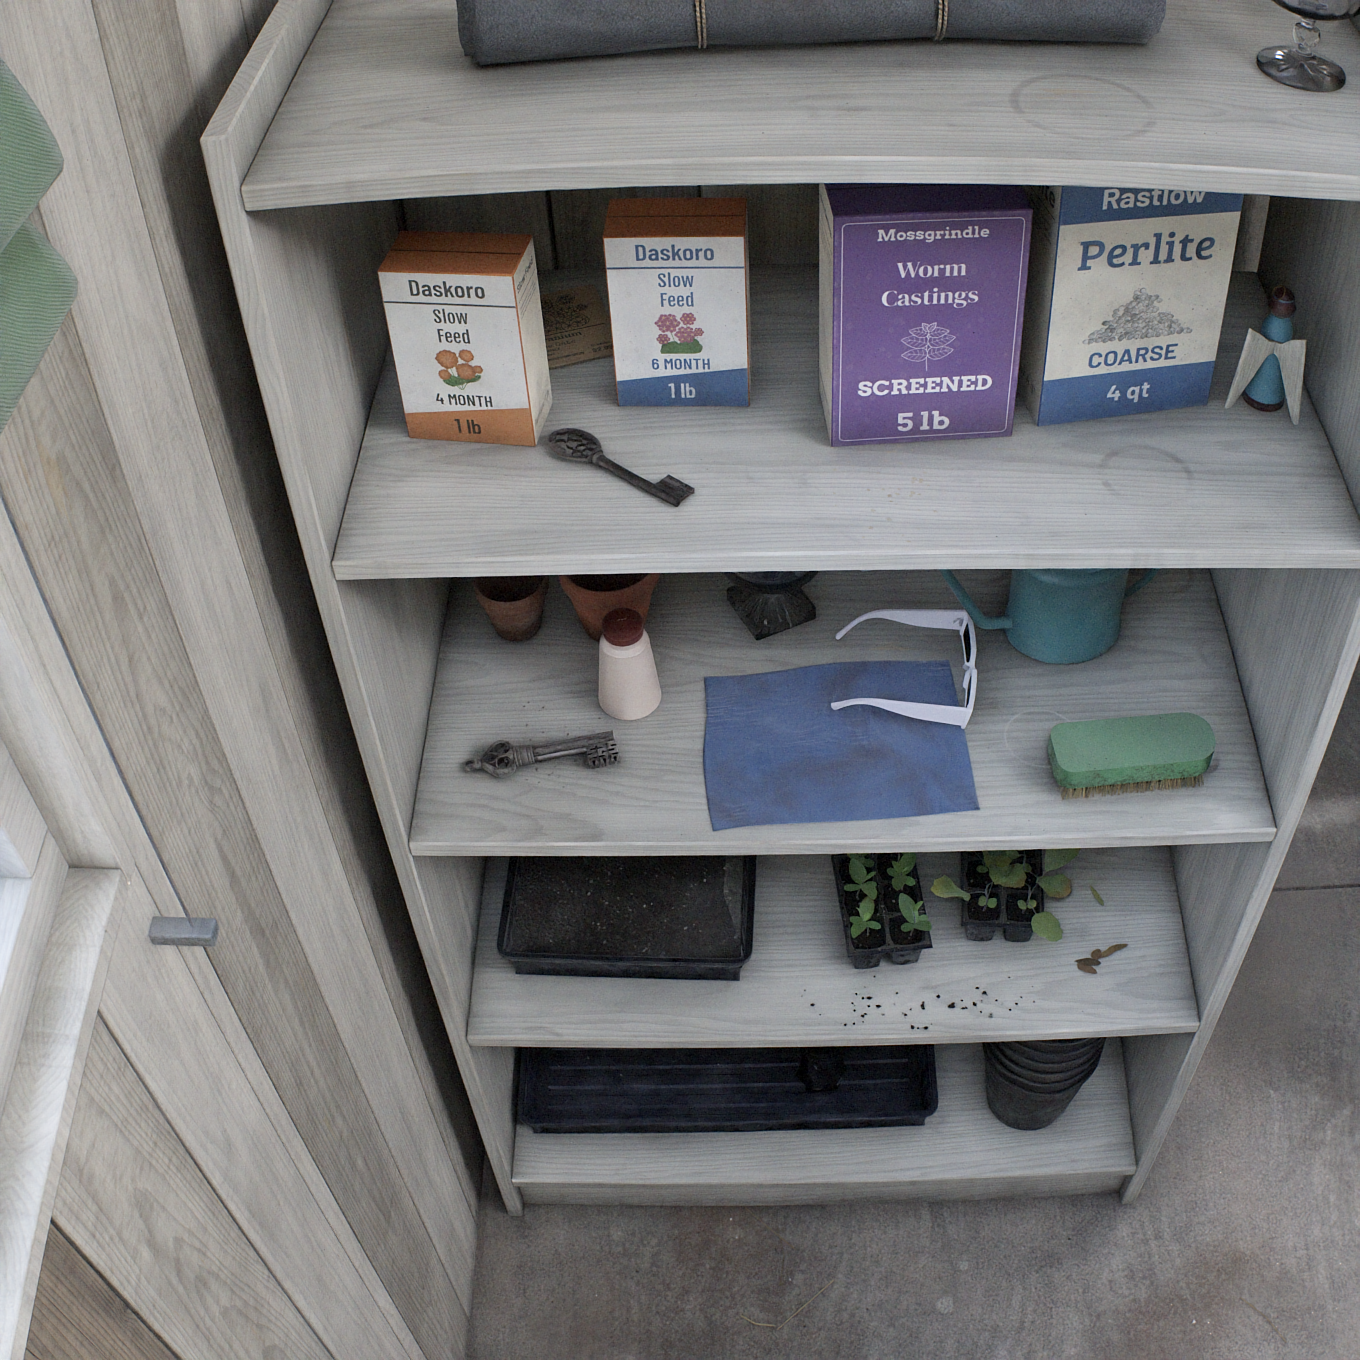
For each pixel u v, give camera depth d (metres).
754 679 1.635
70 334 0.886
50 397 0.862
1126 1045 2.117
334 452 1.269
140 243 0.990
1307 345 1.342
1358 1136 2.131
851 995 1.796
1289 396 1.292
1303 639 1.393
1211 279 1.237
